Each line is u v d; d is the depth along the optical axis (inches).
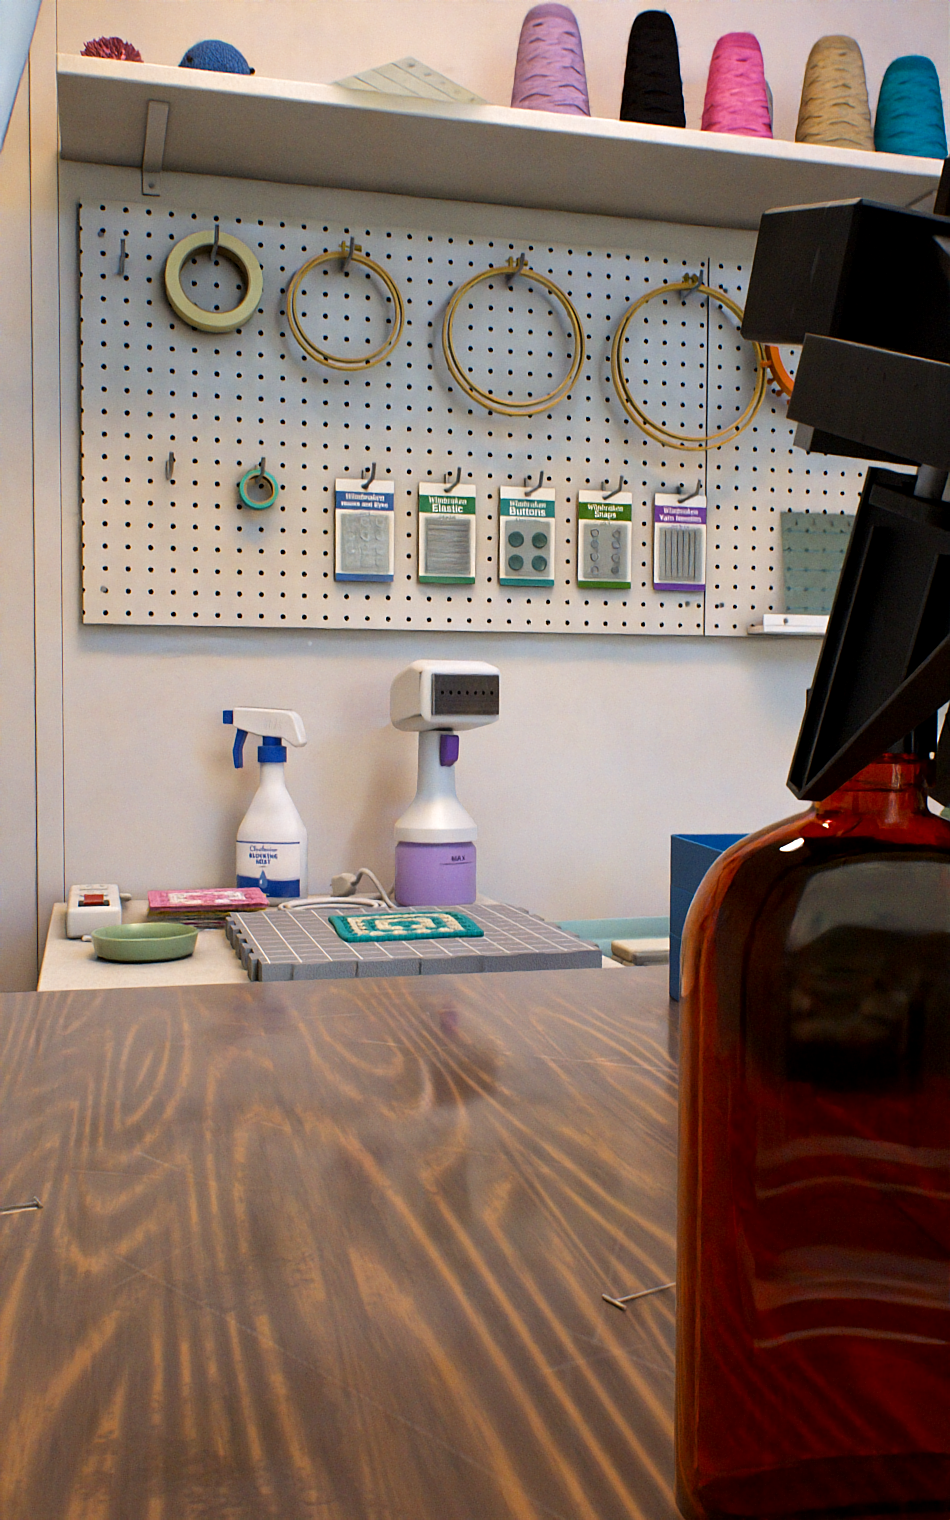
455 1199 23.64
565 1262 21.00
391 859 69.81
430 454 68.54
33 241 63.95
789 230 13.74
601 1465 15.42
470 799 70.73
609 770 72.59
